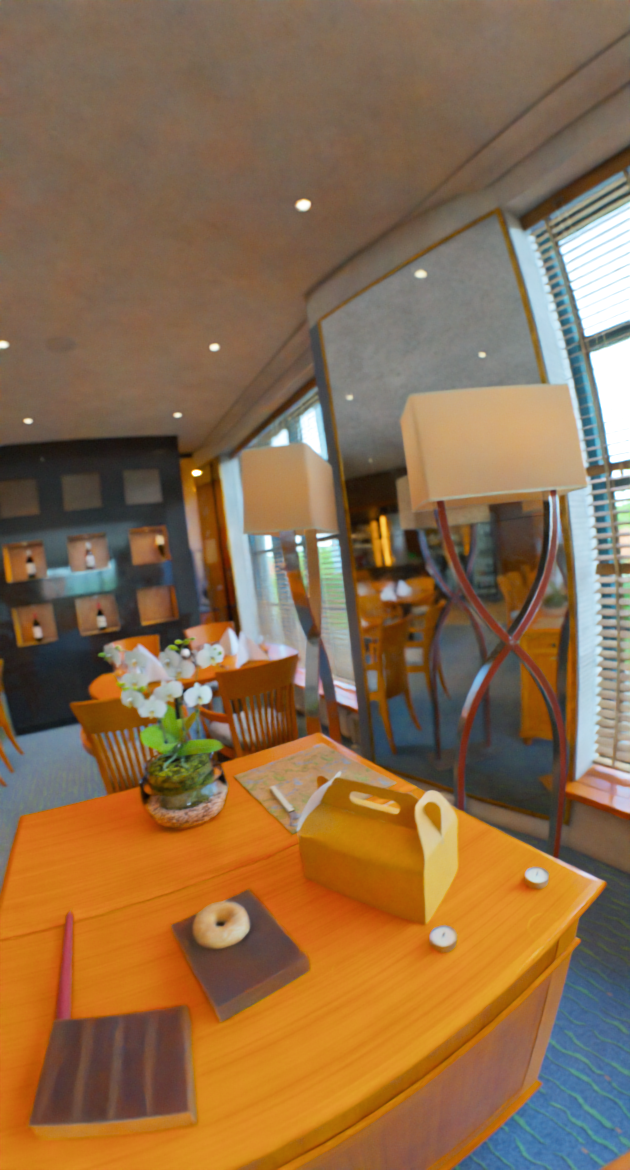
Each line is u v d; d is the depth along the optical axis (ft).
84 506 13.206
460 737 4.054
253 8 1.979
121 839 2.734
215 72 2.632
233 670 6.435
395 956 1.585
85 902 2.060
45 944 1.702
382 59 2.595
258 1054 1.161
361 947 1.670
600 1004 2.614
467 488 3.448
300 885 2.169
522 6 1.805
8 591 12.060
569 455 3.304
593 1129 1.571
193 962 1.548
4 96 2.251
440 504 3.835
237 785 3.467
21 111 2.491
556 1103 1.877
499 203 4.153
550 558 3.751
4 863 5.760
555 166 3.348
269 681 6.749
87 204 4.093
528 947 1.465
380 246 5.709
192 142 3.508
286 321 8.159
